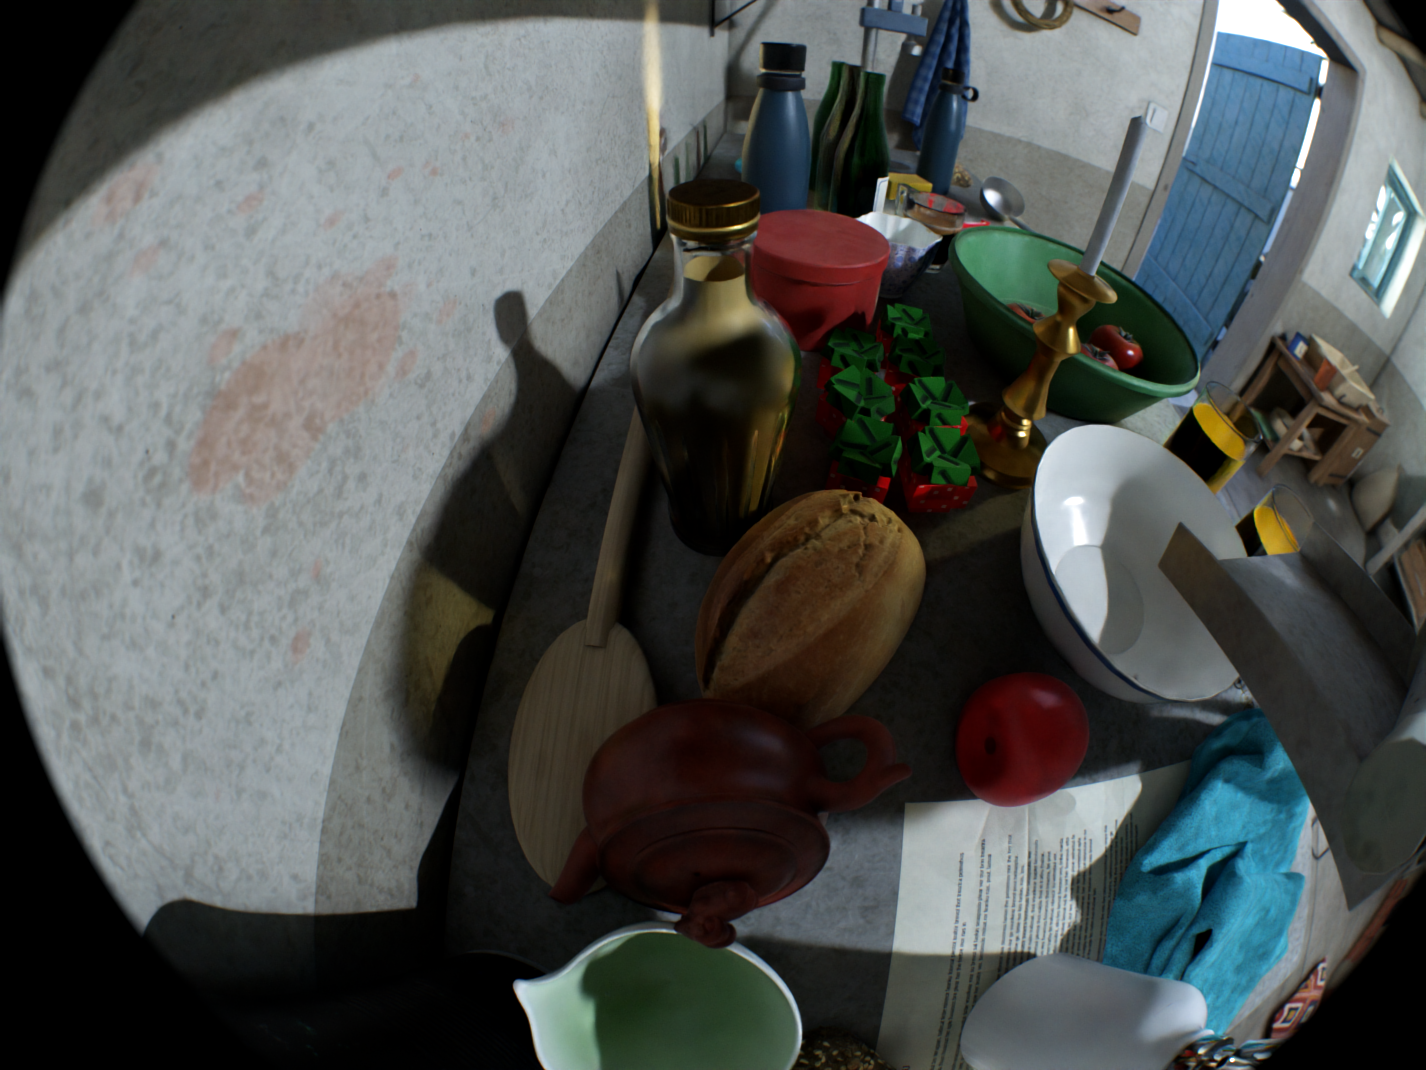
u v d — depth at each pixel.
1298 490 1.429
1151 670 0.220
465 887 0.147
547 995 0.086
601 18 0.266
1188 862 0.130
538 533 0.294
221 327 0.070
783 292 0.388
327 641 0.119
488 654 0.242
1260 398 1.613
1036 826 0.181
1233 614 0.104
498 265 0.230
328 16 0.060
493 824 0.175
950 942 0.143
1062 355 0.269
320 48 0.066
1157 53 0.702
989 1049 0.074
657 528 0.302
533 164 0.242
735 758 0.137
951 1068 0.084
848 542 0.209
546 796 0.177
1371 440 1.110
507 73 0.182
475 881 0.151
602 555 0.265
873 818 0.193
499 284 0.235
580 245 0.342
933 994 0.123
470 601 0.227
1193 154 1.639
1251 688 0.087
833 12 0.857
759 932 0.153
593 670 0.222
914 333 0.366
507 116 0.198
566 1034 0.077
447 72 0.137
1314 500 1.387
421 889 0.130
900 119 1.079
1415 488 0.849
